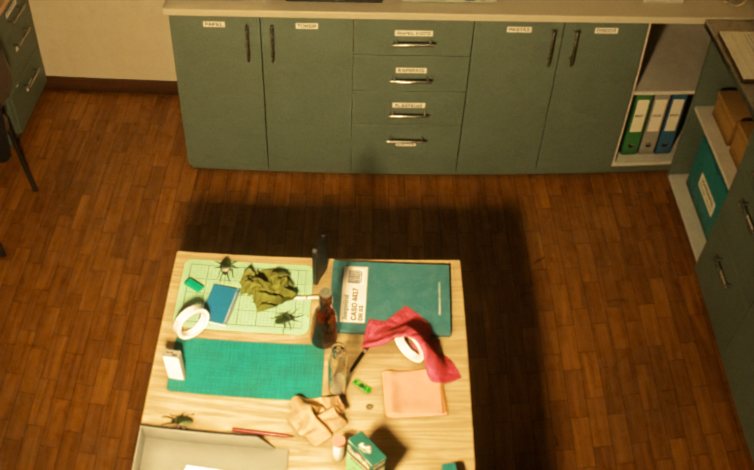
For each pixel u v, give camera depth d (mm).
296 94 3302
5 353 2755
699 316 2799
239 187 3542
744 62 2696
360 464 1576
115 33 3927
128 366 2744
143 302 3003
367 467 1551
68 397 2611
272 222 3366
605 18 2997
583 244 3185
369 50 3165
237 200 3476
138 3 3826
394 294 2117
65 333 2858
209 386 1889
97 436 2478
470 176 3563
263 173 3615
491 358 2747
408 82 3185
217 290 2146
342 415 1815
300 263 2239
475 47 3129
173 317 2073
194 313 1985
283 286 2115
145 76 4056
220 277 2185
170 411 1822
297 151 3467
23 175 3591
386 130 3376
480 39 3108
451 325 2037
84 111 3982
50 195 3488
